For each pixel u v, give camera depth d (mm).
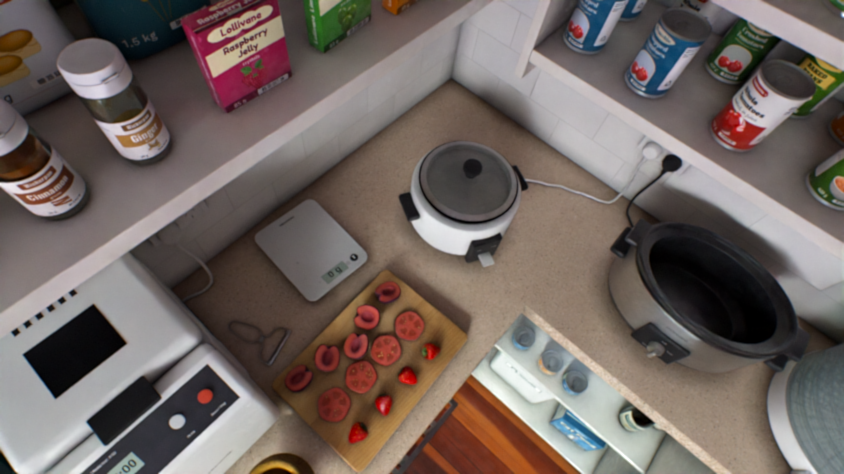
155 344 628
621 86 731
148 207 391
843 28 498
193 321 694
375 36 526
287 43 506
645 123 703
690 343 885
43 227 373
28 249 363
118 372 606
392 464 846
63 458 601
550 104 1176
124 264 681
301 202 1105
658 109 713
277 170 991
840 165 615
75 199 371
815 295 1014
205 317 947
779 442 901
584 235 1134
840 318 1009
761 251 1035
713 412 948
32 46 391
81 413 578
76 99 441
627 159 1123
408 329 945
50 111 431
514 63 1171
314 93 473
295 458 767
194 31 371
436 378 914
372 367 900
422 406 901
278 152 954
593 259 1102
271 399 882
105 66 327
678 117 708
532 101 1211
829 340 1054
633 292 942
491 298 1028
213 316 950
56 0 497
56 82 423
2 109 300
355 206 1114
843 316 1001
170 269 926
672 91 737
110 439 568
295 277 990
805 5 514
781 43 772
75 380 596
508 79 1218
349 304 968
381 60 507
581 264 1093
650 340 950
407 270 1042
